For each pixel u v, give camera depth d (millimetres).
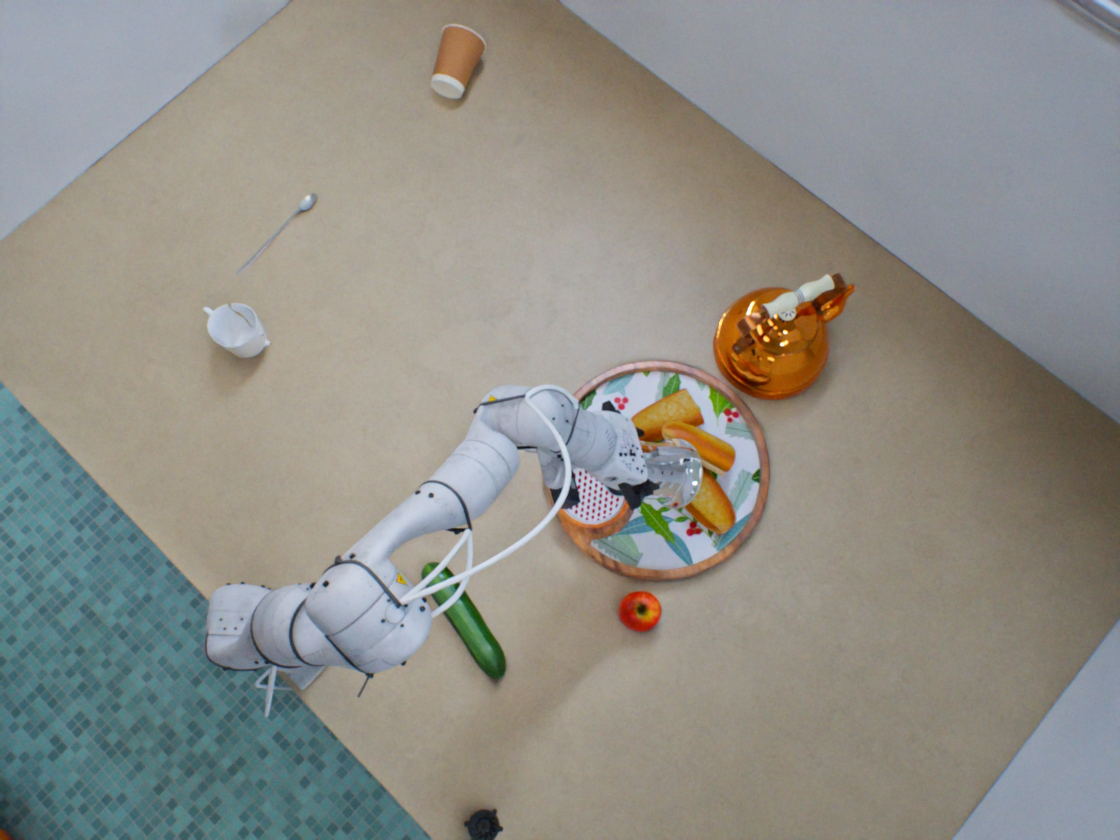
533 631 1548
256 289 1741
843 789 1467
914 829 1448
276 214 1787
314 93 1865
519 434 1104
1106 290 1420
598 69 1868
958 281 1657
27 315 1735
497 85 1862
